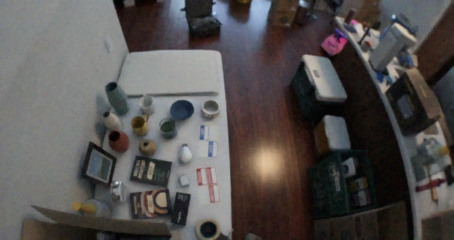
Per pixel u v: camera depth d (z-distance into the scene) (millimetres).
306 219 1475
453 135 947
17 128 449
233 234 1469
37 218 505
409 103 731
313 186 1601
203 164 977
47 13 506
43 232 486
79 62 781
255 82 2124
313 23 2741
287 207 1538
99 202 788
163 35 2523
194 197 908
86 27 791
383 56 911
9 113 414
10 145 420
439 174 624
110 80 1145
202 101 1137
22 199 450
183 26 2606
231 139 1834
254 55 2318
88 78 878
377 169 1221
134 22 2716
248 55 2317
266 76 2163
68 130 734
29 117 502
